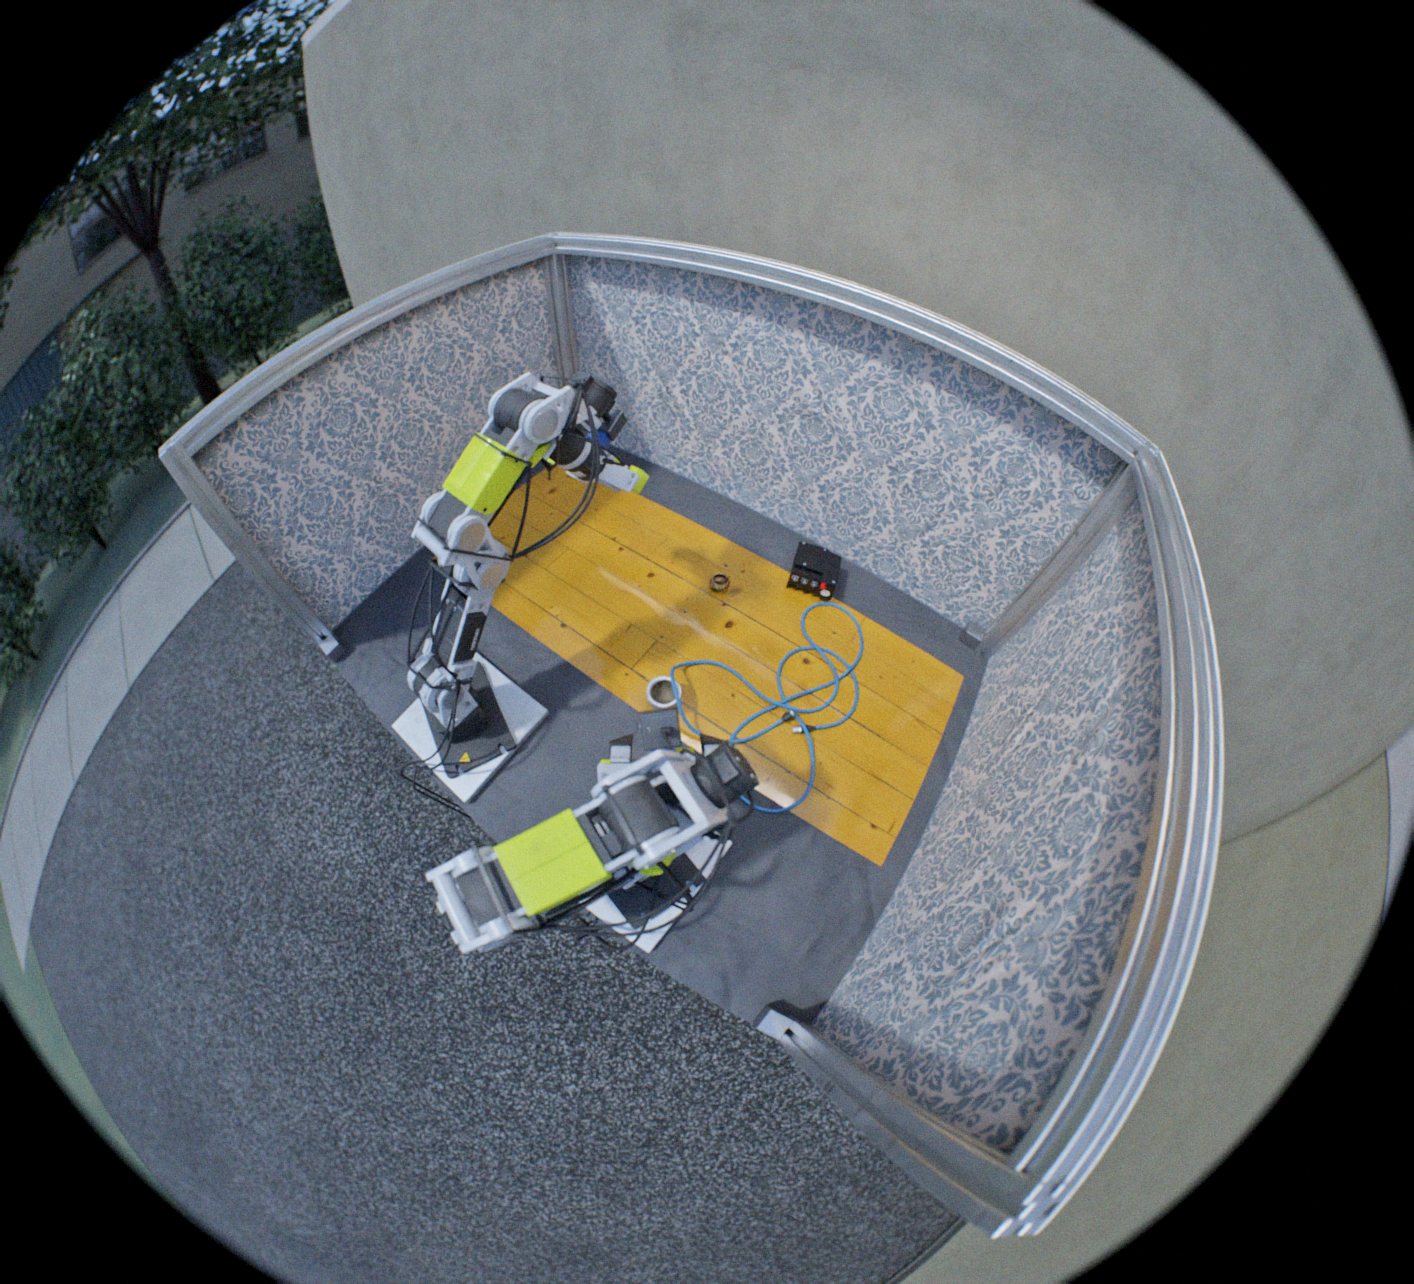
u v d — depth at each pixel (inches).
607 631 33.81
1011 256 20.25
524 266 28.81
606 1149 33.66
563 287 32.08
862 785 28.03
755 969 22.17
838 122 18.68
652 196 32.01
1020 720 21.95
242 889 46.86
